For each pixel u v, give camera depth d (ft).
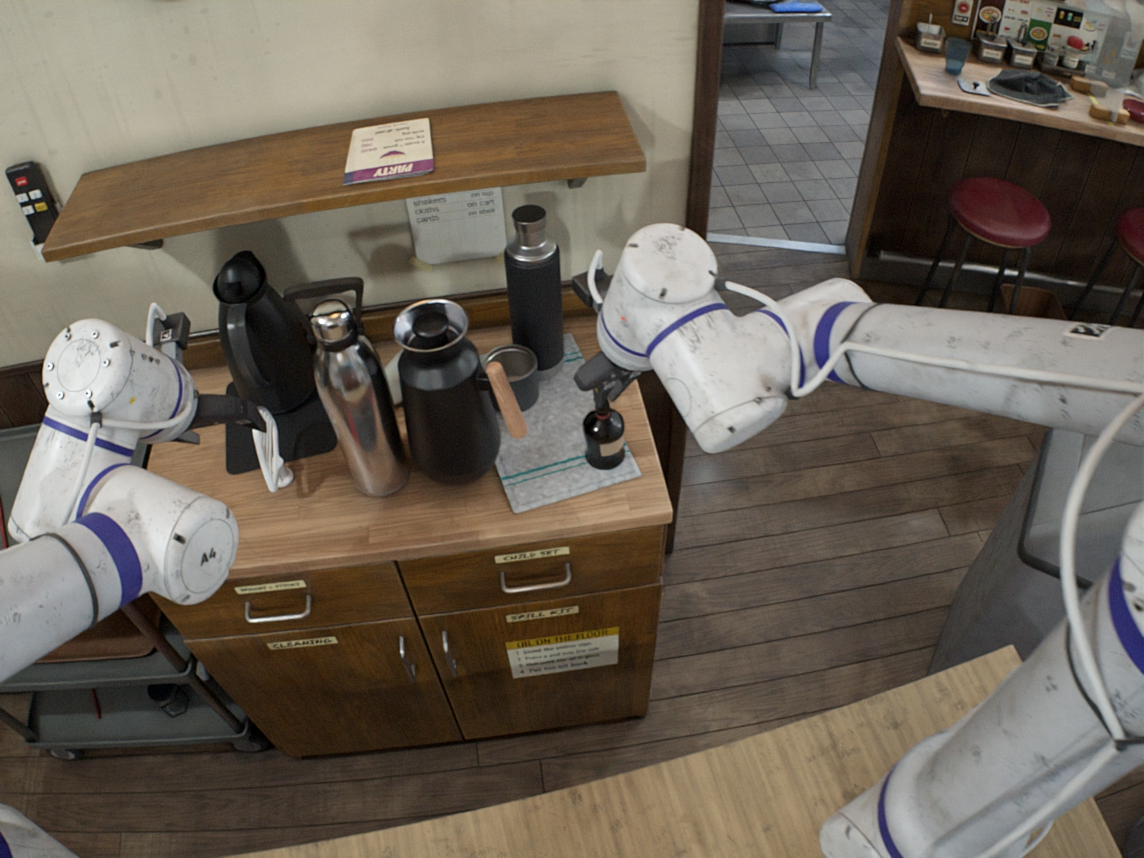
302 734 5.396
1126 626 1.308
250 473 4.183
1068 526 1.412
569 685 5.282
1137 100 6.387
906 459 7.597
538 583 4.269
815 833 3.293
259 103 3.640
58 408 2.360
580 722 5.801
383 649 4.594
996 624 5.050
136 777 5.791
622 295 2.834
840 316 2.634
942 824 2.116
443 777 5.829
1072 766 1.556
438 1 3.417
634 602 4.563
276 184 3.428
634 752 5.911
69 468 2.345
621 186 4.305
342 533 3.919
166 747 5.969
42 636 1.841
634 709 5.756
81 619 1.972
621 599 4.516
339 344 3.343
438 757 5.933
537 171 3.397
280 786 5.805
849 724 3.615
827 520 7.190
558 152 3.471
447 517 3.961
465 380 3.527
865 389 2.600
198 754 5.938
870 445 7.728
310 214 4.153
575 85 3.830
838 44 13.921
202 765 5.879
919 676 6.157
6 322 4.281
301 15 3.355
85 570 1.981
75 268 4.117
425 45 3.568
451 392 3.518
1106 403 1.716
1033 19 6.773
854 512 7.231
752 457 7.693
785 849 3.258
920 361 2.158
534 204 4.319
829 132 11.674
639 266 2.718
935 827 2.157
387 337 4.772
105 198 3.491
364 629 4.398
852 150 11.323
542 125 3.638
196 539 2.247
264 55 3.464
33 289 4.157
